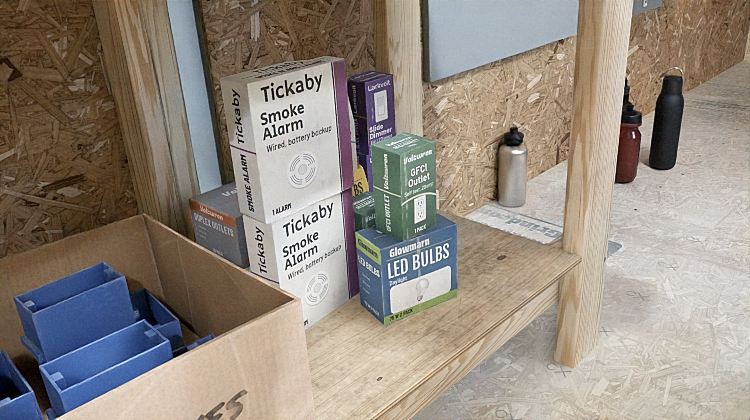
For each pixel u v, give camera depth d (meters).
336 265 0.900
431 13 1.352
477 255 1.038
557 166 1.950
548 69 1.778
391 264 0.849
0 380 0.749
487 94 1.602
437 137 1.502
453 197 1.609
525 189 1.700
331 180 0.849
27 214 0.980
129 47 0.947
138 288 0.882
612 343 1.171
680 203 1.675
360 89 1.078
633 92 2.212
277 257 0.806
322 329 0.878
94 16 0.977
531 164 1.842
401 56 1.190
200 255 0.757
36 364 0.816
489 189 1.718
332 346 0.843
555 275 0.971
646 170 1.885
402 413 0.835
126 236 0.846
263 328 0.614
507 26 1.558
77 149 1.009
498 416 1.021
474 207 1.688
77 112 0.995
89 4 0.968
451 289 0.923
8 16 0.896
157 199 1.042
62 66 0.962
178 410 0.574
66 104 0.980
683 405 1.021
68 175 1.009
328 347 0.841
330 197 0.860
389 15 1.141
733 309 1.244
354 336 0.860
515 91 1.688
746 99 2.453
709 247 1.463
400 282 0.867
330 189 0.852
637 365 1.113
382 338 0.853
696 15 2.441
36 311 0.701
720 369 1.092
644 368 1.105
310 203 0.833
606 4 0.868
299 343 0.649
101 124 1.026
